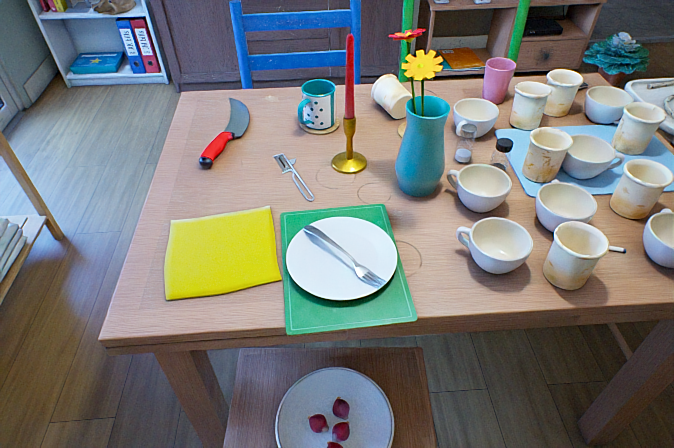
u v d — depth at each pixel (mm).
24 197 2149
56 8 2611
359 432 928
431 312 782
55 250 1913
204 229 919
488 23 3071
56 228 1919
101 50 2985
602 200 978
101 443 1369
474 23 3064
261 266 850
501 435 1374
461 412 1423
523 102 1116
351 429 933
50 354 1577
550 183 919
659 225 873
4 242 1637
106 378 1513
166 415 1425
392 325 784
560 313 795
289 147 1123
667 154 1081
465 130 1013
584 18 2787
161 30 2545
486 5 2586
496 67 1245
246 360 1054
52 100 2767
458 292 811
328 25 1460
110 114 2654
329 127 1167
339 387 982
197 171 1059
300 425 932
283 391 1001
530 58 2827
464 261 861
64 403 1456
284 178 1039
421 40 2868
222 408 1106
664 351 1021
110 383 1500
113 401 1458
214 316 780
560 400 1448
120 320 776
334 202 981
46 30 2655
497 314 784
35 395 1476
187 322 772
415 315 771
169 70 2935
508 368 1525
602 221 933
